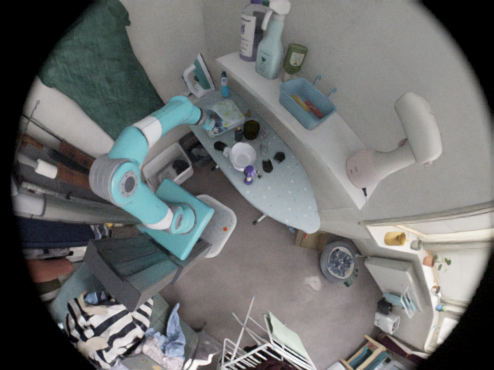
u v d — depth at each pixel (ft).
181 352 1.936
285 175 2.479
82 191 1.696
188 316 3.890
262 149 2.447
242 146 2.355
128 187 0.723
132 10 0.894
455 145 0.542
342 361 3.389
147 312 2.398
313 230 2.310
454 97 0.389
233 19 1.473
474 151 0.387
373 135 1.276
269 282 4.544
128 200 0.756
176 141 4.667
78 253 2.535
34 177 0.671
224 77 2.217
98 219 1.021
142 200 0.914
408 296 2.780
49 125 1.037
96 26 0.628
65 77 0.784
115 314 1.581
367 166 1.055
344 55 0.960
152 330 2.054
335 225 3.534
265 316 3.056
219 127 1.831
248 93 2.676
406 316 3.081
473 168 0.431
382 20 0.475
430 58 0.392
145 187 0.962
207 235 3.988
